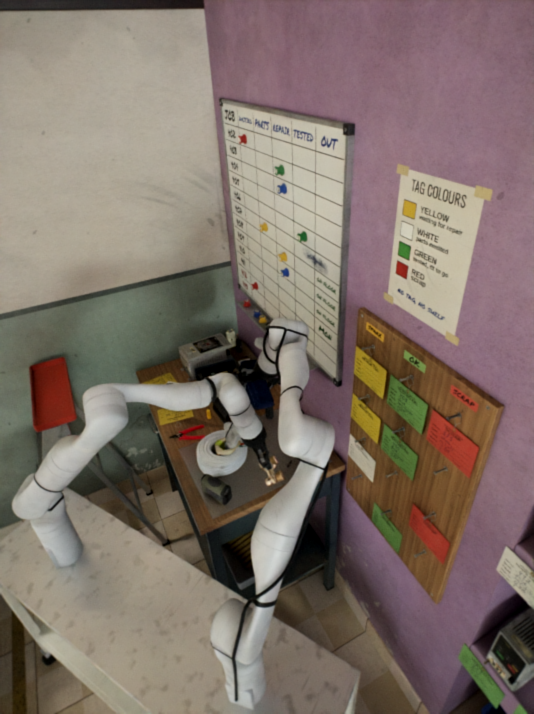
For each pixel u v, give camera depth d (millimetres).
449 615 1218
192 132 1690
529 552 894
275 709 1047
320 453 926
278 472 1404
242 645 876
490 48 662
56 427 1549
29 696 1674
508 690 1078
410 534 1241
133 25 1450
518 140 663
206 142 1730
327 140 1071
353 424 1360
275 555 897
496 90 672
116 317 1909
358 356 1206
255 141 1420
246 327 2102
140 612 1239
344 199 1071
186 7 1482
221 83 1562
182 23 1508
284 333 1109
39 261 1663
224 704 1059
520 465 840
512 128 666
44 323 1782
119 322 1927
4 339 1742
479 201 753
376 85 893
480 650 1149
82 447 1041
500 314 782
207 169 1782
